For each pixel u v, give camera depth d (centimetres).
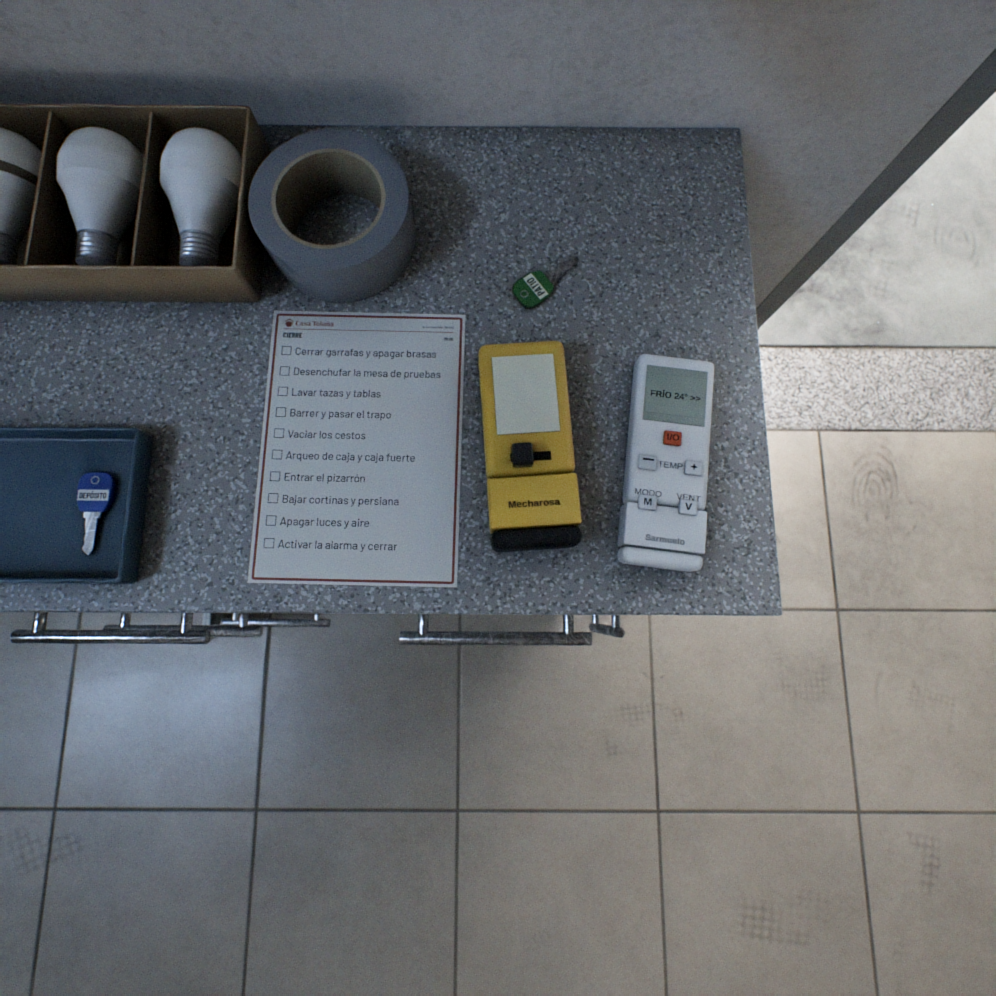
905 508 136.7
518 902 121.1
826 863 122.7
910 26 42.7
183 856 122.5
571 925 120.3
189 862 122.2
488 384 44.0
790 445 139.4
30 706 127.8
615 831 123.6
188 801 124.4
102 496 44.5
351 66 46.1
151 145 46.2
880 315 145.7
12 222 45.7
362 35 43.5
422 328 48.0
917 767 126.2
